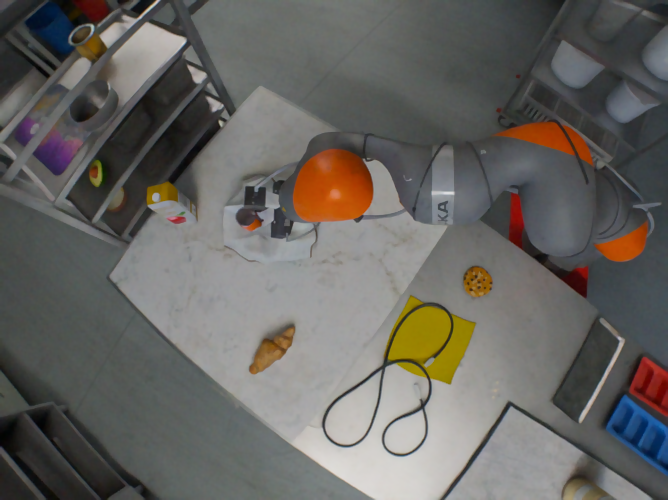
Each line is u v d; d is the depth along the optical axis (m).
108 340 1.842
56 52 2.175
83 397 1.765
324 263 0.978
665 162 1.960
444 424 0.869
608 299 1.776
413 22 2.266
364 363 0.916
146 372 1.795
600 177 0.590
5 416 1.366
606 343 0.887
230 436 1.707
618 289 1.785
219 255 0.995
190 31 0.801
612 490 0.772
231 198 0.983
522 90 1.881
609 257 0.749
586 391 0.859
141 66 0.851
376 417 0.882
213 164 1.061
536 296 0.933
